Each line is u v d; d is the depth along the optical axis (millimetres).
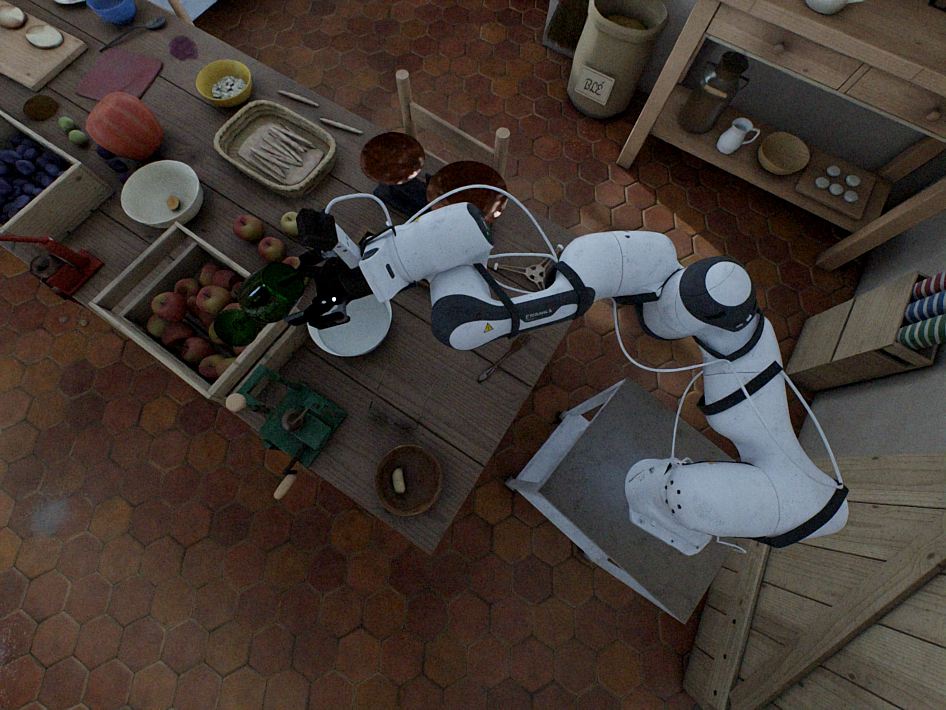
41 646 1465
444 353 1020
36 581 1525
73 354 1785
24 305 1849
